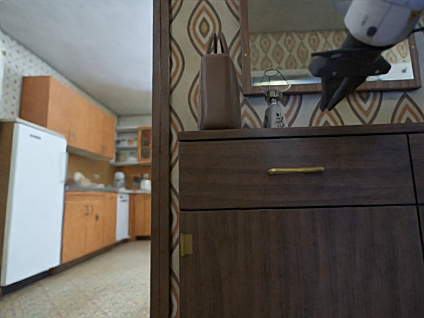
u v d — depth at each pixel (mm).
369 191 460
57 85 2855
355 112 806
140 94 4171
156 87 834
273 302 440
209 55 544
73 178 3607
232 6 875
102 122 3871
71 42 2755
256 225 460
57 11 2300
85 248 2857
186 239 460
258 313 439
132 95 4202
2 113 2498
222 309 442
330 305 436
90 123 3526
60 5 2231
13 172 1946
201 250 457
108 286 2067
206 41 861
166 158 799
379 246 446
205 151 482
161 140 808
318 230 454
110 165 4768
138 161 4682
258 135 482
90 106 3541
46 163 2287
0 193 1924
